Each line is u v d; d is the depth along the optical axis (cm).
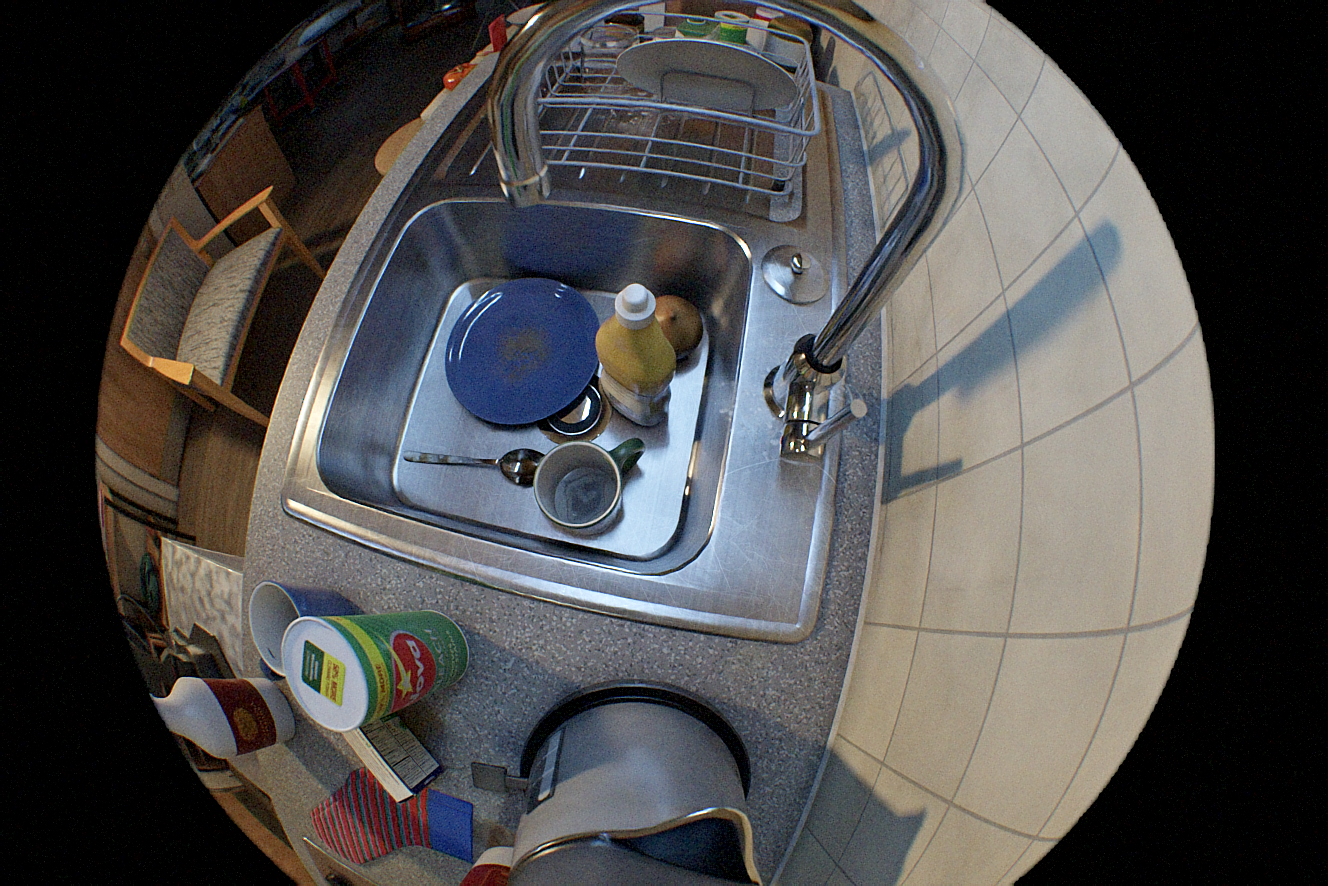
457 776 33.7
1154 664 5.5
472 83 54.0
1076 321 16.0
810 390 35.5
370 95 181.4
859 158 51.2
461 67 70.9
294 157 170.0
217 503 124.7
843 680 37.0
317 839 27.8
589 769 22.4
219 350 93.5
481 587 38.1
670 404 58.0
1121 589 10.5
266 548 37.4
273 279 147.6
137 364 76.3
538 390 57.1
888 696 29.4
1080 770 7.3
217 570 51.5
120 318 44.9
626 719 29.5
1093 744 7.6
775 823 33.5
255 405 134.3
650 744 25.5
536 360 58.1
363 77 191.1
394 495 53.6
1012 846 8.1
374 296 44.7
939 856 13.7
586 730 28.5
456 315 60.1
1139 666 6.9
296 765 31.3
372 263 44.9
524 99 15.7
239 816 50.1
